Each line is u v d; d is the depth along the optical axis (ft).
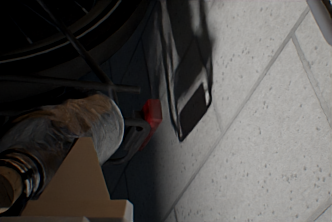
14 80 2.248
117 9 2.969
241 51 2.468
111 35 2.830
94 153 0.632
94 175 0.557
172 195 3.010
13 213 7.676
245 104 2.388
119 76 4.150
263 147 2.221
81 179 0.544
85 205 0.448
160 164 3.216
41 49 2.630
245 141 2.356
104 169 4.263
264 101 2.250
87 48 2.772
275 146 2.143
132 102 3.805
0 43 5.267
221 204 2.493
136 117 2.612
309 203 1.915
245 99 2.392
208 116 2.705
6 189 0.606
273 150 2.153
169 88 3.209
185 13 3.104
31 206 0.444
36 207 0.442
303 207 1.944
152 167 3.329
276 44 2.211
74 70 2.661
